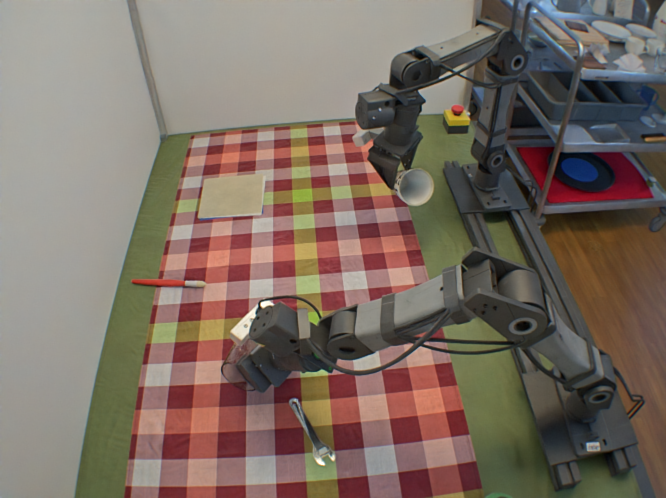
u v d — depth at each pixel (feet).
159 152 5.059
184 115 5.148
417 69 3.026
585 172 7.374
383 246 3.970
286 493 2.619
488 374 3.120
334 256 3.909
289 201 4.398
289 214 4.275
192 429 2.905
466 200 4.112
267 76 4.931
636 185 7.179
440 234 4.052
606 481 2.525
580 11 7.025
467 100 5.257
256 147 5.026
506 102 3.529
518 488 2.566
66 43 2.946
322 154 4.893
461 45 3.077
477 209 4.029
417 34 4.724
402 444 2.811
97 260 3.413
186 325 3.472
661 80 5.304
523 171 7.379
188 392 3.090
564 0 6.778
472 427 2.865
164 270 3.856
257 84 4.984
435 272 3.762
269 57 4.782
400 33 4.707
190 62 4.723
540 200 6.703
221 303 3.608
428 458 2.740
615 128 6.406
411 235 4.049
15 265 2.321
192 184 4.630
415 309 2.133
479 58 2.850
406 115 3.236
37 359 2.442
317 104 5.219
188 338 3.392
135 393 3.084
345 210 4.289
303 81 5.010
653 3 17.283
